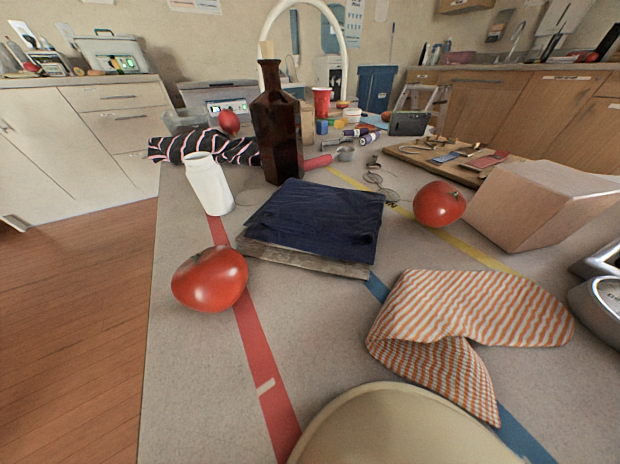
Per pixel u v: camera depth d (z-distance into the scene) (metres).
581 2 1.554
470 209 0.255
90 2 1.319
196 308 0.144
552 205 0.176
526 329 0.156
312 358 0.146
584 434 0.114
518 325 0.158
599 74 1.365
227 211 0.288
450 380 0.124
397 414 0.089
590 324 0.155
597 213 0.193
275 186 0.357
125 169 1.531
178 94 1.818
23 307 0.975
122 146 1.443
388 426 0.084
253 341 0.156
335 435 0.090
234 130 0.611
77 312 0.949
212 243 0.244
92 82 1.177
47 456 0.595
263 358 0.146
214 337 0.159
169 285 0.198
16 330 0.888
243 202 0.317
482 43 2.176
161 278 0.205
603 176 0.363
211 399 0.129
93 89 1.217
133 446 0.608
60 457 0.593
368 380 0.135
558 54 1.775
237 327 0.164
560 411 0.121
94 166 1.428
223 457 0.110
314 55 2.215
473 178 0.337
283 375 0.138
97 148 1.381
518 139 1.831
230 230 0.263
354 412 0.098
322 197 0.279
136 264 1.177
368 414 0.093
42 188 1.357
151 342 0.157
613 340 0.144
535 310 0.168
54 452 0.601
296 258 0.212
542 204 0.183
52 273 1.136
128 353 0.807
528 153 1.809
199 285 0.137
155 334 0.161
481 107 1.974
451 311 0.161
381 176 0.381
